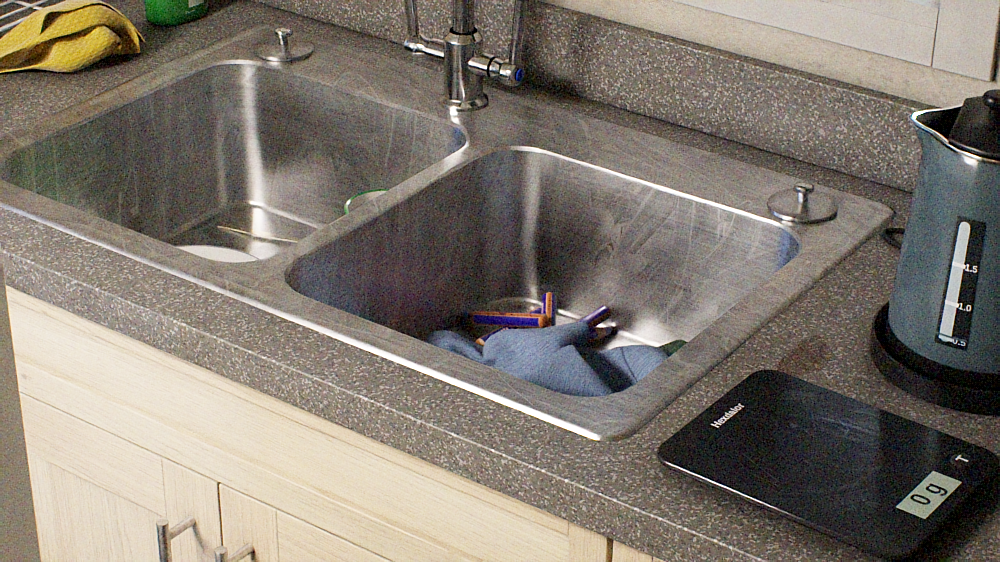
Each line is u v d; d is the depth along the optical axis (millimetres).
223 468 1837
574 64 2160
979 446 1554
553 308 2035
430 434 1609
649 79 2109
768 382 1632
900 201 1962
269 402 1760
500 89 2189
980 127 1580
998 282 1588
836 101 1986
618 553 1580
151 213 2214
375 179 2196
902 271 1656
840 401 1608
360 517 1750
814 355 1705
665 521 1495
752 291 1797
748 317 1754
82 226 1887
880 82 1970
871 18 1938
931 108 1937
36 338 1943
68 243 1865
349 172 2216
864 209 1941
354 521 1757
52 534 2065
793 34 2007
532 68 2196
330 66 2233
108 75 2209
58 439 1976
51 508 2047
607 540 1583
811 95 2000
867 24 1943
